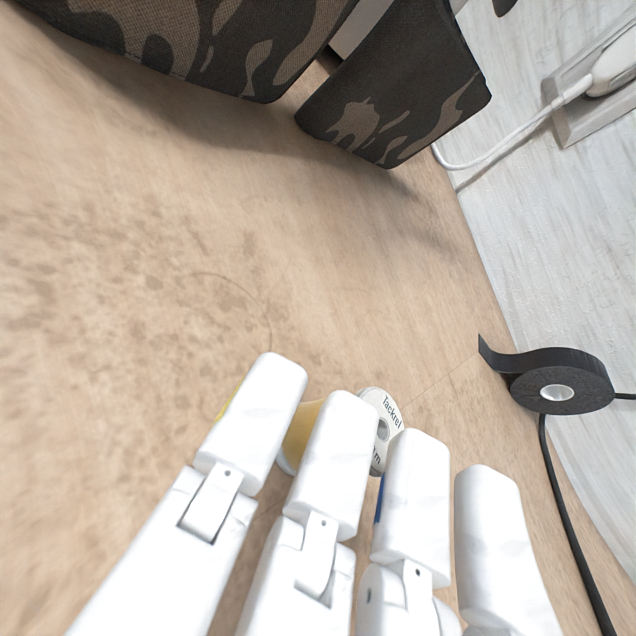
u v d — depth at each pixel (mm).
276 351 152
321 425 76
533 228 415
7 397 87
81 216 111
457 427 255
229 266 148
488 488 80
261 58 169
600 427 402
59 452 90
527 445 356
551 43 391
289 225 186
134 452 101
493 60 420
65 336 98
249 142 184
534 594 68
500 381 356
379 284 238
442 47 196
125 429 101
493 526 73
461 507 81
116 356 106
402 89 217
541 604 67
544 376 332
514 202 424
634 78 360
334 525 63
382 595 57
